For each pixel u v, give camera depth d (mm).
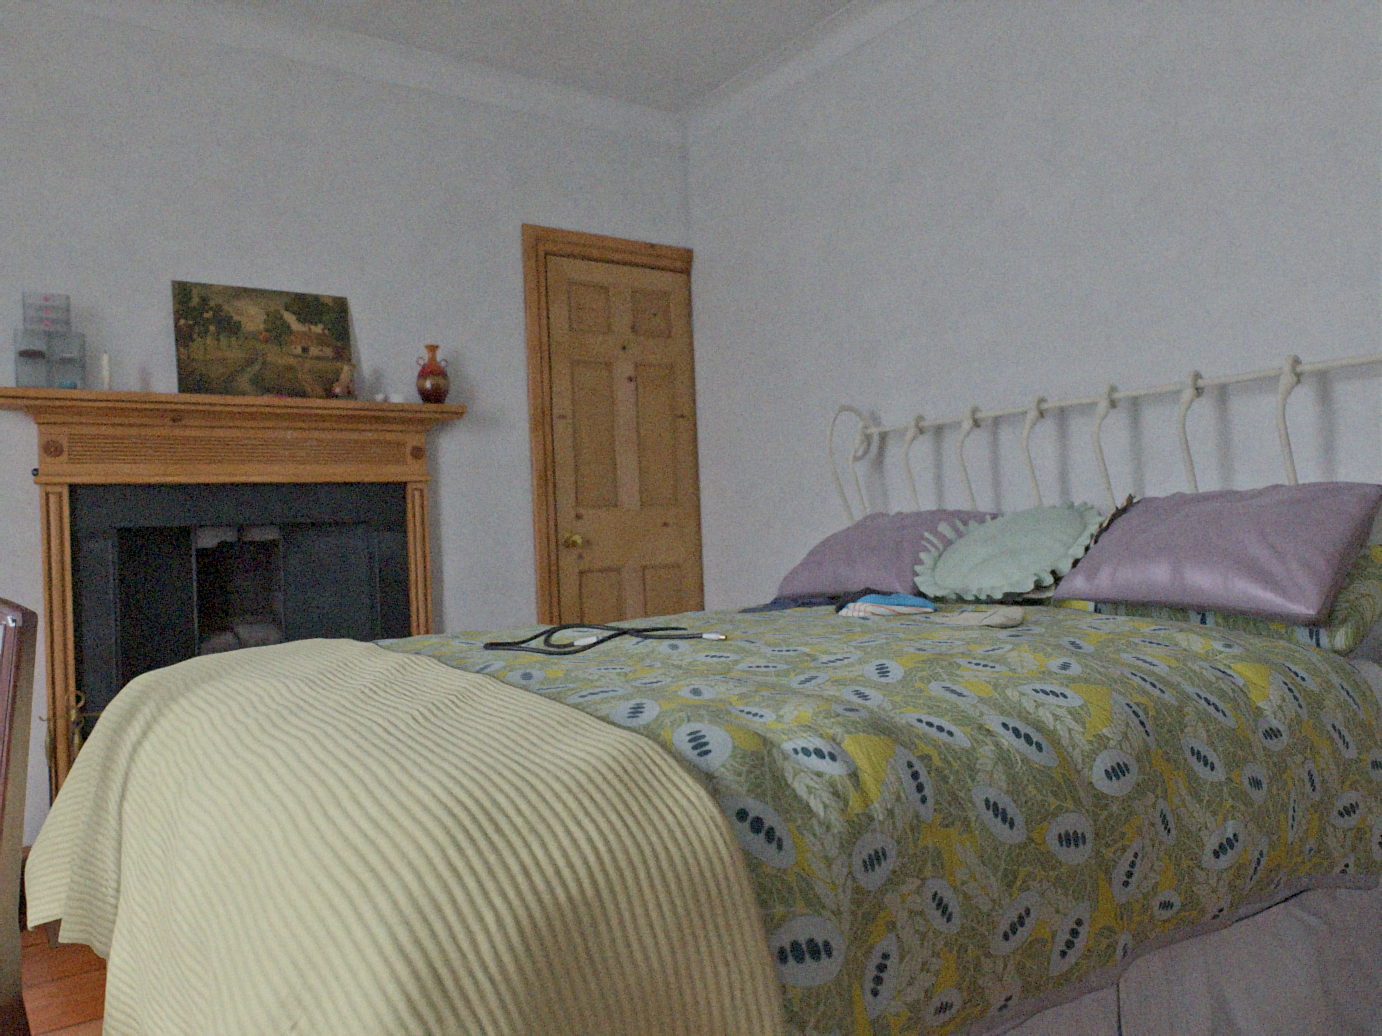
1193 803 1342
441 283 3531
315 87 3307
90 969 2341
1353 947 1680
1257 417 2335
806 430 3597
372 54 3390
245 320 3137
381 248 3413
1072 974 1190
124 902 1332
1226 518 1996
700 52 3525
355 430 3292
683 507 4084
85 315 2912
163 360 3023
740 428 3905
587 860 850
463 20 3242
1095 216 2657
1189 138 2448
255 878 902
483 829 845
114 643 2903
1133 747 1295
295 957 792
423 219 3501
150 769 1385
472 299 3595
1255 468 2342
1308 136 2231
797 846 983
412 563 3385
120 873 1476
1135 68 2556
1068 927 1175
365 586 3369
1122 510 2389
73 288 2897
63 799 1919
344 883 807
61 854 1891
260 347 3148
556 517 3756
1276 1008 1504
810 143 3541
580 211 3859
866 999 1002
